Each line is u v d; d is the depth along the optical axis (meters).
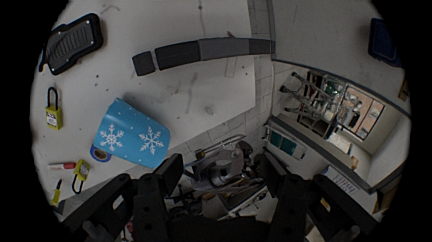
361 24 0.269
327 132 2.120
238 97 0.327
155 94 0.210
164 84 0.211
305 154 1.478
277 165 0.074
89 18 0.059
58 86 0.077
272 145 2.236
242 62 0.275
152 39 0.157
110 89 0.155
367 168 1.456
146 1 0.111
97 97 0.144
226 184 2.540
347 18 0.347
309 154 1.400
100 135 0.106
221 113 0.324
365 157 1.708
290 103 2.226
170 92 0.225
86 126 0.146
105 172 0.209
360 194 0.596
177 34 0.174
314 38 0.735
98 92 0.142
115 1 0.080
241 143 0.106
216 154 0.091
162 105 0.229
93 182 0.193
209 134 1.454
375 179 0.910
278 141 1.867
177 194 1.803
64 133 0.111
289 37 0.969
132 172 1.112
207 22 0.186
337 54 0.614
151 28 0.145
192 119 0.286
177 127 0.274
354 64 0.505
